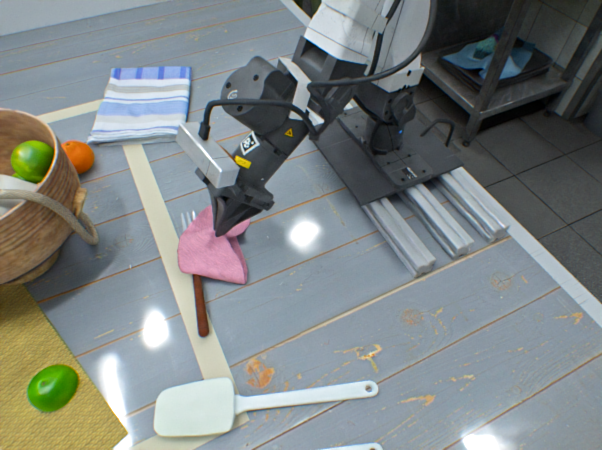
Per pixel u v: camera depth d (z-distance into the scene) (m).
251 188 0.500
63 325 0.546
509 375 0.505
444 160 0.683
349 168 0.672
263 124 0.458
